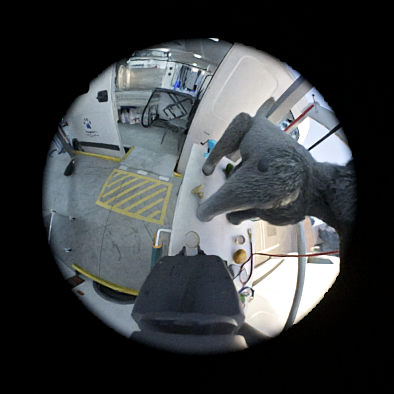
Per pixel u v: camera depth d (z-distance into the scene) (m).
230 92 0.408
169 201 1.086
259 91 0.317
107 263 0.441
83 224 0.428
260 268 1.370
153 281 0.050
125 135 1.158
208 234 0.304
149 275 0.058
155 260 0.227
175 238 0.253
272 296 0.397
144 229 0.821
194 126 0.774
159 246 0.259
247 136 0.178
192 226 0.293
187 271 0.071
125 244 0.650
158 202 1.018
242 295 0.196
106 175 0.788
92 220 0.523
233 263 0.288
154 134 1.480
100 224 0.572
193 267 0.076
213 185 0.413
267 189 0.094
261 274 1.071
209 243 0.291
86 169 0.610
